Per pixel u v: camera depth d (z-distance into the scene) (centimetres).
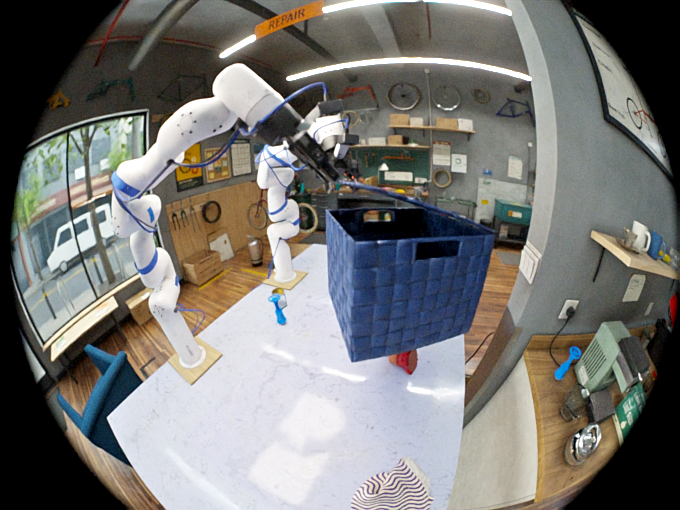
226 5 103.0
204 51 193.7
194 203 285.7
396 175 438.3
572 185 34.2
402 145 389.5
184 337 56.1
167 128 23.6
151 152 29.7
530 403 39.4
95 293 132.6
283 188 98.5
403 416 47.6
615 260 30.5
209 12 102.7
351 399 54.7
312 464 34.7
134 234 40.5
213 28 144.1
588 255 37.1
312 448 39.3
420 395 53.5
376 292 33.6
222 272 313.8
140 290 202.8
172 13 42.8
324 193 439.0
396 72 343.5
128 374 59.1
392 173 439.6
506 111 292.2
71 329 76.8
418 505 21.0
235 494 21.8
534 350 54.1
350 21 200.6
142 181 32.0
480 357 150.9
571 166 32.4
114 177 25.5
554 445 18.4
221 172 326.7
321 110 32.0
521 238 352.0
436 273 35.0
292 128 30.5
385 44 240.3
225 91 25.1
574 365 39.0
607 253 32.3
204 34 149.3
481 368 77.6
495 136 326.9
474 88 293.3
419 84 340.2
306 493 26.4
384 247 31.2
